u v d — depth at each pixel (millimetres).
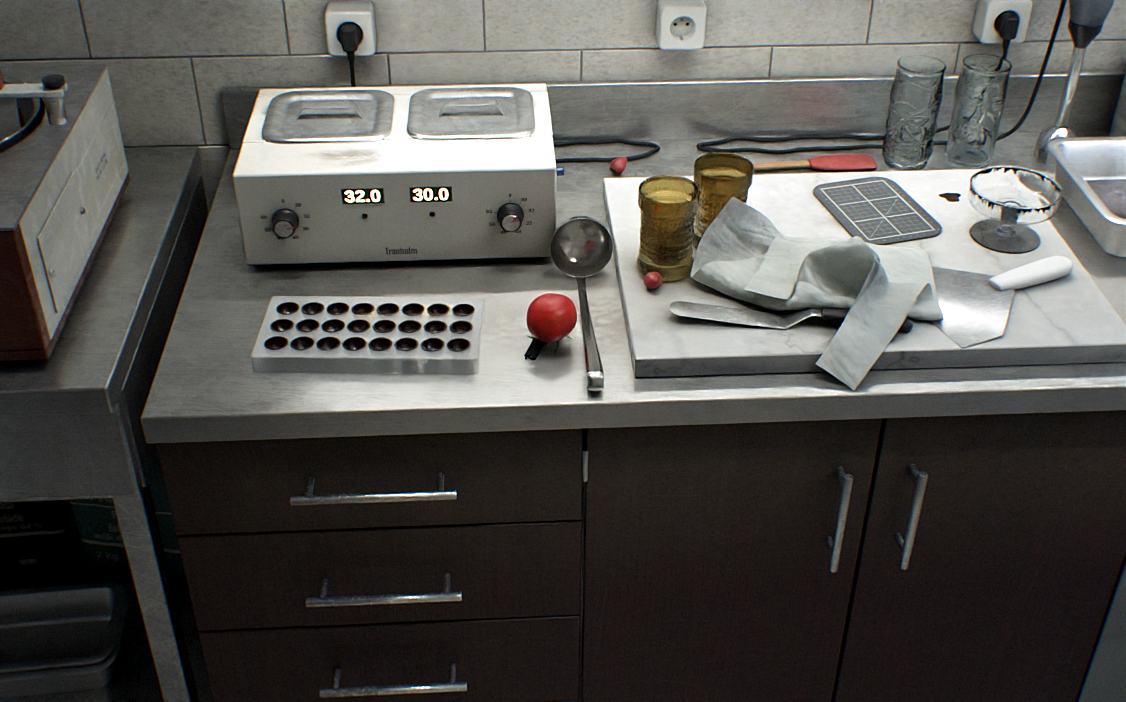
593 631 1804
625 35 2024
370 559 1701
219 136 2078
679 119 2092
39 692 2076
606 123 2088
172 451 1580
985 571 1784
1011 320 1635
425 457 1610
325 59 2016
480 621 1780
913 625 1837
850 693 1911
